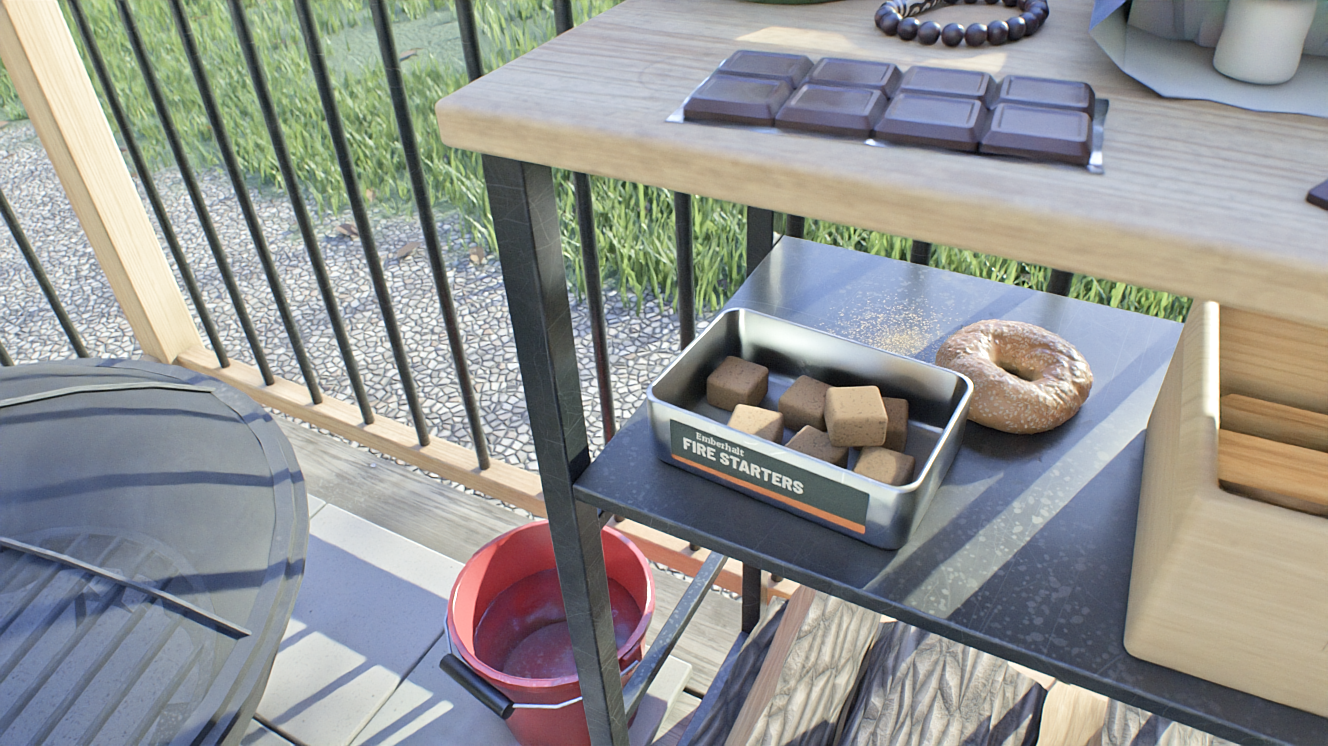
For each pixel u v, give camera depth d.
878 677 0.791
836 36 0.389
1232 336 0.435
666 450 0.476
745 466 0.447
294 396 1.312
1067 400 0.484
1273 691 0.349
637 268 1.788
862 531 0.426
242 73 3.011
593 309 0.889
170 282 1.371
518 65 0.379
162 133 2.590
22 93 1.151
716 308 1.723
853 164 0.285
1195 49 0.358
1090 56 0.357
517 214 0.380
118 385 0.756
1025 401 0.478
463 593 0.912
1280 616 0.327
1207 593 0.337
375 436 1.235
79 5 1.036
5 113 2.867
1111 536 0.429
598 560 0.536
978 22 0.397
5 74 3.197
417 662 1.060
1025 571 0.416
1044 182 0.270
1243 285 0.240
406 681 1.033
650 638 1.089
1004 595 0.406
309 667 1.054
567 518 0.499
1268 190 0.260
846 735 0.757
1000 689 0.804
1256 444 0.407
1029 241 0.264
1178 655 0.362
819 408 0.480
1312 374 0.427
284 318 1.198
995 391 0.483
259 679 0.596
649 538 1.059
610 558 0.969
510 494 1.146
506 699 0.819
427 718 0.994
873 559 0.427
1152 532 0.382
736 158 0.298
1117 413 0.500
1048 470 0.467
